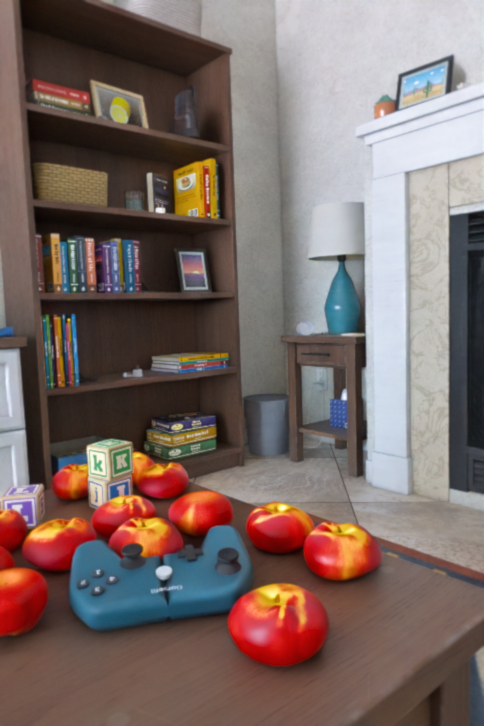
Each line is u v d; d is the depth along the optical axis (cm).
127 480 67.9
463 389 182.8
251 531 53.9
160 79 244.2
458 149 177.1
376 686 34.4
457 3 187.2
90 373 229.5
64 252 194.6
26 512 61.8
